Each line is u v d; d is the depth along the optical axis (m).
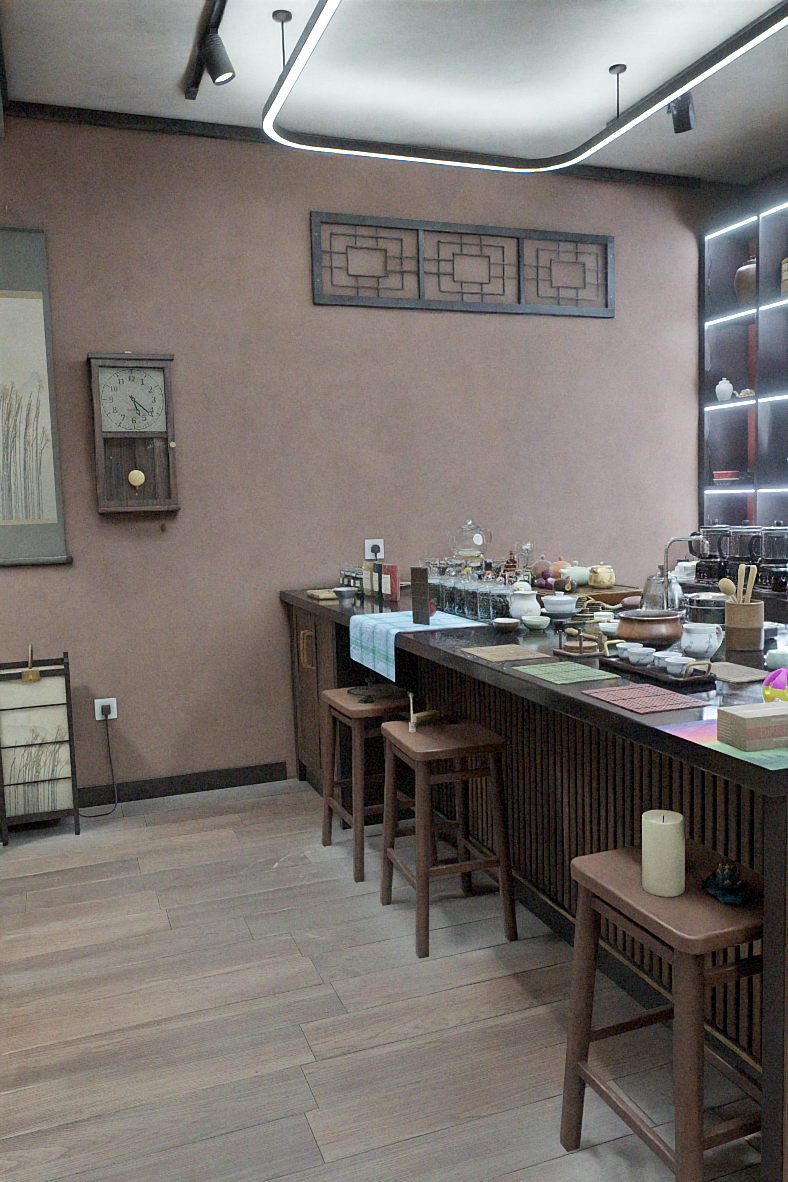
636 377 4.477
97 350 3.602
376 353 4.003
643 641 2.114
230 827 3.443
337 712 3.083
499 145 3.986
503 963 2.382
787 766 1.241
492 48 3.120
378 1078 1.925
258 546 3.890
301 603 3.587
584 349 4.363
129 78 3.259
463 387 4.161
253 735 3.950
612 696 1.689
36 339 3.509
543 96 3.509
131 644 3.740
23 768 3.333
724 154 4.175
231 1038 2.084
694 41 3.114
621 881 1.548
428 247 4.047
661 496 4.584
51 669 3.331
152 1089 1.910
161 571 3.758
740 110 3.694
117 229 3.592
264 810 3.623
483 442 4.218
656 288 4.475
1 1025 2.166
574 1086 1.674
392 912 2.694
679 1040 1.389
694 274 4.545
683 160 4.235
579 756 2.368
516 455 4.283
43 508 3.569
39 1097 1.895
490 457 4.237
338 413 3.965
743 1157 1.665
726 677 1.825
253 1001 2.236
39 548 3.576
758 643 2.131
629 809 2.169
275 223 3.804
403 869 2.562
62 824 3.530
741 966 1.415
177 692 3.821
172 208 3.657
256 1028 2.121
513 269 4.199
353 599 3.495
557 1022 2.109
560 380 4.331
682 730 1.443
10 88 3.308
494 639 2.419
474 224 4.091
